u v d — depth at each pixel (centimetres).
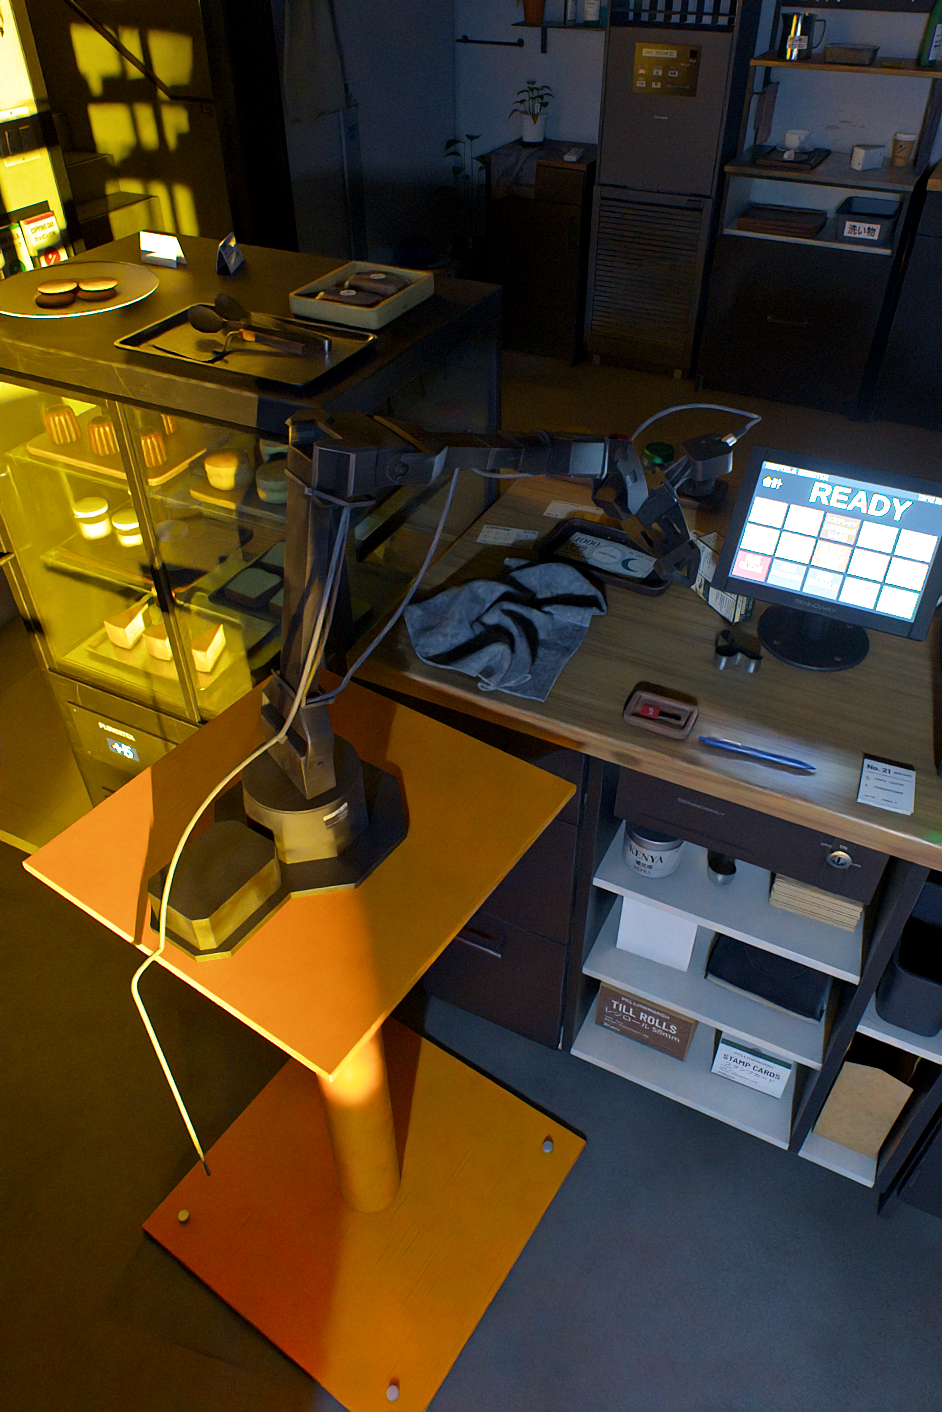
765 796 114.4
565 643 134.5
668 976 159.5
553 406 407.5
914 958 146.3
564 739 124.1
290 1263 157.0
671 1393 144.4
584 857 142.7
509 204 407.3
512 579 141.9
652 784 122.8
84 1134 174.4
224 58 337.9
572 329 427.0
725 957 159.9
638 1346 149.1
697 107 362.4
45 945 205.0
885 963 127.5
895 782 113.7
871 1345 149.0
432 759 115.0
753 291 381.7
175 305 138.9
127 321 134.1
